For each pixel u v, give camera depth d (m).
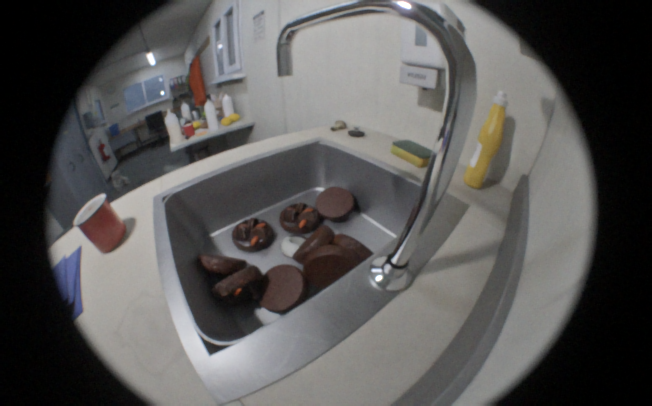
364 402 0.095
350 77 0.540
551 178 0.138
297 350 0.136
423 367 0.114
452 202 0.294
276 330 0.151
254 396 0.097
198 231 0.402
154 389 0.073
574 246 0.052
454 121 0.077
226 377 0.107
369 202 0.453
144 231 0.244
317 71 0.624
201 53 1.661
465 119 0.074
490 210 0.279
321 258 0.272
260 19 0.629
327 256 0.269
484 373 0.058
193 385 0.093
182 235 0.318
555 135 0.145
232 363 0.120
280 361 0.127
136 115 2.978
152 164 2.600
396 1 0.051
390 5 0.055
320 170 0.537
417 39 0.253
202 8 0.929
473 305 0.155
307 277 0.294
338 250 0.272
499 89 0.244
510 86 0.218
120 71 1.748
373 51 0.421
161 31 1.086
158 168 2.430
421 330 0.145
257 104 1.128
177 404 0.069
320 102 0.711
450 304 0.162
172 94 3.325
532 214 0.170
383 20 0.324
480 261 0.199
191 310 0.160
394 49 0.373
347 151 0.443
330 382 0.113
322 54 0.555
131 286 0.165
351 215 0.484
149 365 0.094
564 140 0.107
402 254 0.157
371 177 0.417
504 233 0.229
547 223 0.112
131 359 0.090
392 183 0.380
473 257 0.206
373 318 0.161
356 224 0.459
